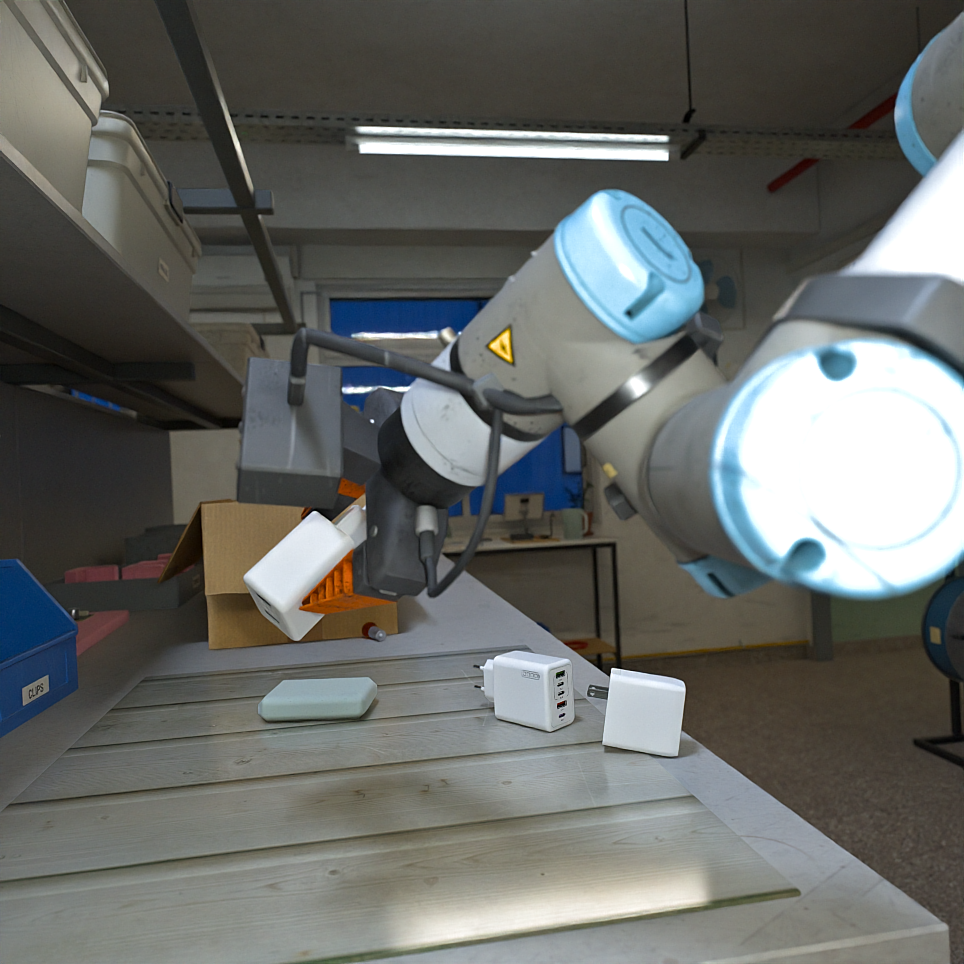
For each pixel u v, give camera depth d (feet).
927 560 0.585
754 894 1.257
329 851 1.474
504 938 1.177
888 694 13.113
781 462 0.587
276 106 12.694
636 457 1.004
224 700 2.576
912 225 0.698
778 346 0.702
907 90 1.131
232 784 1.834
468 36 10.949
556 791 1.705
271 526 3.469
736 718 12.225
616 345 0.977
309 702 2.287
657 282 0.941
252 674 2.923
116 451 6.997
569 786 1.729
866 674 14.413
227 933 1.216
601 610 15.058
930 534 0.585
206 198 5.045
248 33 10.633
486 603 4.402
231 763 1.976
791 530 0.587
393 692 2.578
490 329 1.062
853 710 12.352
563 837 1.486
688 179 14.282
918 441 0.585
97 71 2.741
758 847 1.430
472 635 3.511
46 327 3.861
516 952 1.147
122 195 3.264
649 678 1.926
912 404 0.585
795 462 0.587
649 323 0.956
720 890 1.274
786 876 1.325
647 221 1.001
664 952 1.131
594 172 13.976
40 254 2.712
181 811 1.691
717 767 1.823
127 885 1.380
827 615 15.507
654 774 1.775
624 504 1.115
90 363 4.489
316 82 12.001
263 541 3.439
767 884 1.285
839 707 12.537
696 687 14.074
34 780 1.920
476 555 13.248
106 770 1.967
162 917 1.271
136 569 4.831
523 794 1.697
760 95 13.086
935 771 9.789
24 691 2.452
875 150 9.996
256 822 1.618
